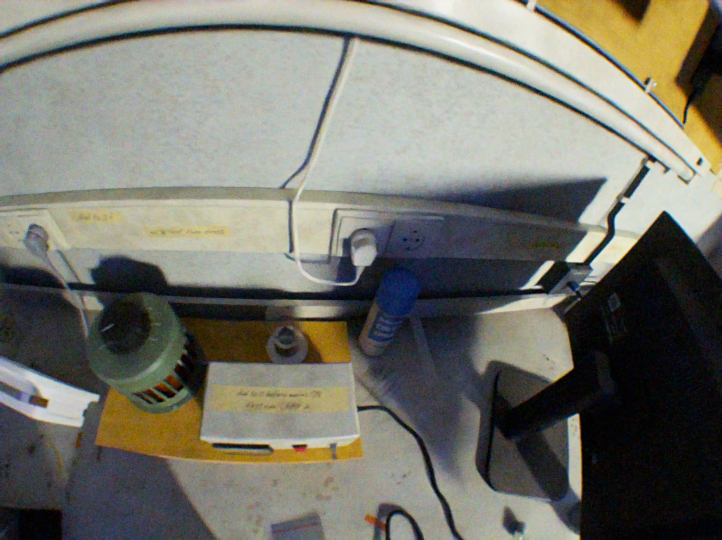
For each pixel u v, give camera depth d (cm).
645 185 39.2
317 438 26.9
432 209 35.8
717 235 63.6
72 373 32.3
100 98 20.5
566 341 56.0
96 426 28.4
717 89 20.3
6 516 10.4
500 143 31.9
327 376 32.4
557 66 18.4
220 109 25.1
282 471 31.9
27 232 24.3
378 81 25.4
